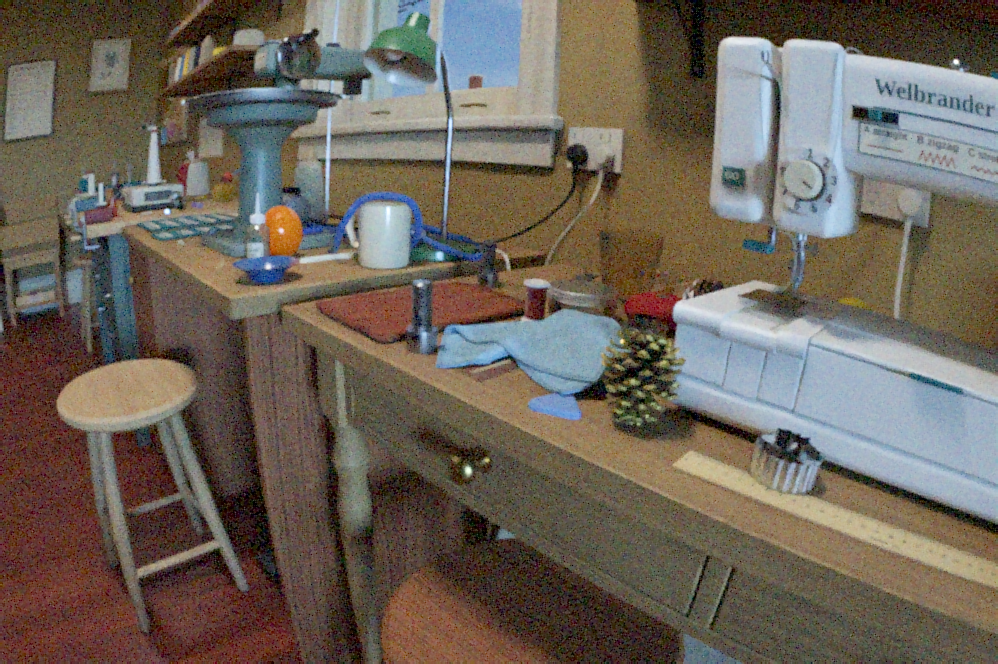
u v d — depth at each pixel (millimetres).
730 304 410
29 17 2402
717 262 843
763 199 371
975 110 236
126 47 3040
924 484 285
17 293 2879
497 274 800
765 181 367
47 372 2151
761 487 322
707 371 399
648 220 918
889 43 555
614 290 660
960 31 468
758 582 320
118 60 3034
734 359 381
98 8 2769
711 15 741
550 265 995
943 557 234
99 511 1043
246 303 679
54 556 1074
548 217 1027
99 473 1015
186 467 1014
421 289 516
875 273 658
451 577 606
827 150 321
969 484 260
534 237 1107
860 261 672
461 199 1236
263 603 1106
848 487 320
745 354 374
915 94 265
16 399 1845
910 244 611
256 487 1545
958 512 277
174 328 1268
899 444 297
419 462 574
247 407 1473
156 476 1518
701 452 371
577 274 932
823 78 308
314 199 1258
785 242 753
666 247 904
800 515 291
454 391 453
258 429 735
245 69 1964
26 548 1065
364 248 835
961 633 187
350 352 555
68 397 886
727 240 822
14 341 2503
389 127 1320
